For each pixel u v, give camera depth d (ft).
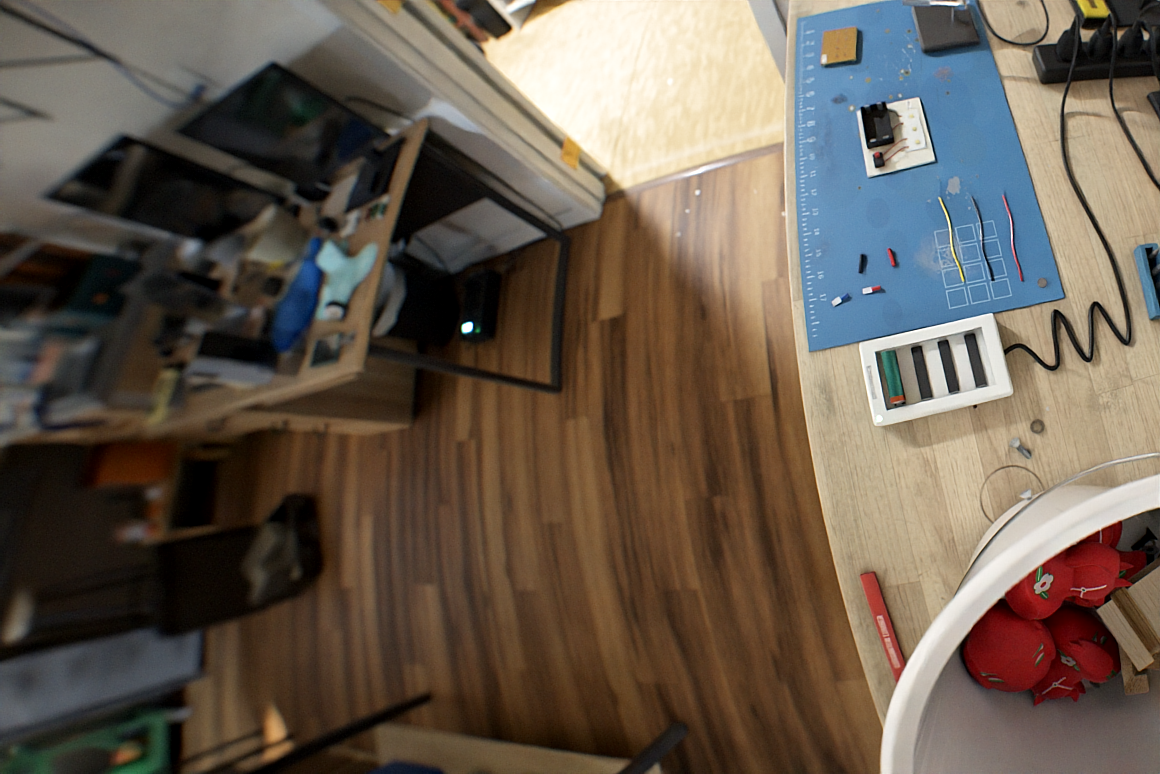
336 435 2.794
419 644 2.310
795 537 3.625
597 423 3.675
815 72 1.770
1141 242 1.646
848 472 1.322
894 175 1.639
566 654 2.798
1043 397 1.448
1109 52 1.759
